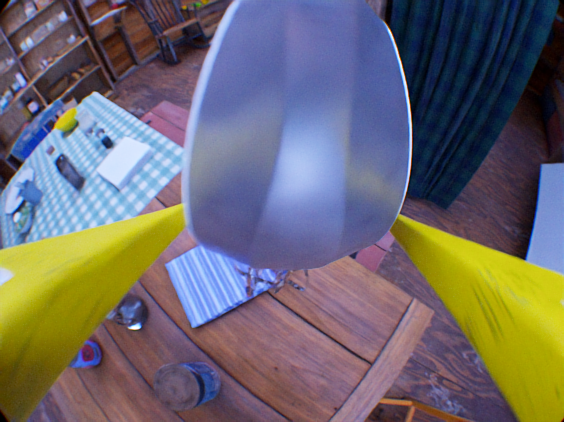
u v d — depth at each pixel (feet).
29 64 4.609
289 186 0.219
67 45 5.117
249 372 1.448
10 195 2.474
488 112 2.386
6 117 4.764
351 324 1.559
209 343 1.554
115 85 8.437
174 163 2.360
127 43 7.776
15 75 3.977
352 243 0.315
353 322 1.564
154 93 7.500
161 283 1.783
